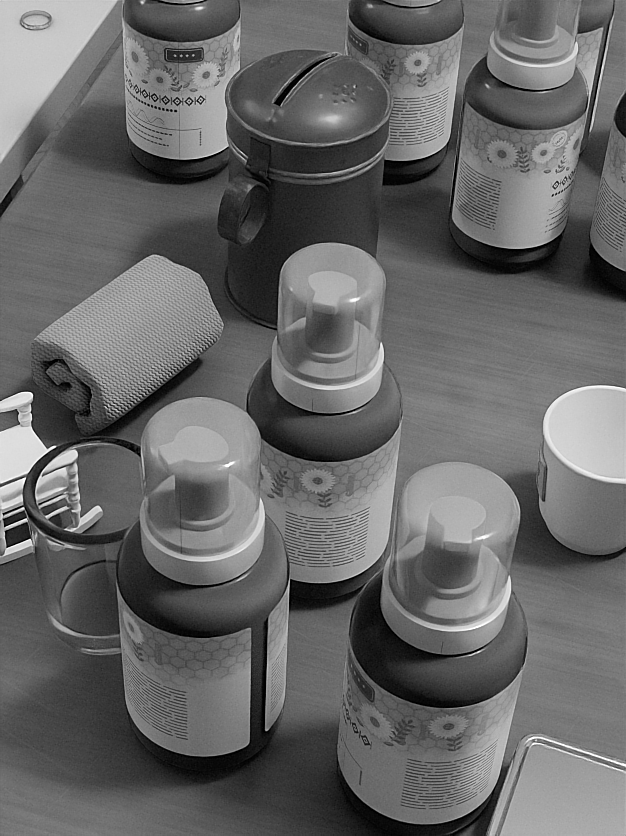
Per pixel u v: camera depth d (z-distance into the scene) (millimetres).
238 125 788
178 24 871
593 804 633
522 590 737
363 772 619
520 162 844
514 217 868
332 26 1078
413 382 833
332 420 649
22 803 647
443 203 943
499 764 627
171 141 922
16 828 639
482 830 647
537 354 852
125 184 944
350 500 674
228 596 585
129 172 952
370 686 582
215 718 625
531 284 893
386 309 873
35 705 681
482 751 600
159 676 612
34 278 880
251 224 810
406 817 623
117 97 1008
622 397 748
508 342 858
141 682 624
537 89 824
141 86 904
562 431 755
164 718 630
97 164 957
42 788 652
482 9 1102
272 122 776
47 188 938
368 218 827
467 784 612
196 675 605
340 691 692
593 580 743
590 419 758
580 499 722
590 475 707
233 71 911
